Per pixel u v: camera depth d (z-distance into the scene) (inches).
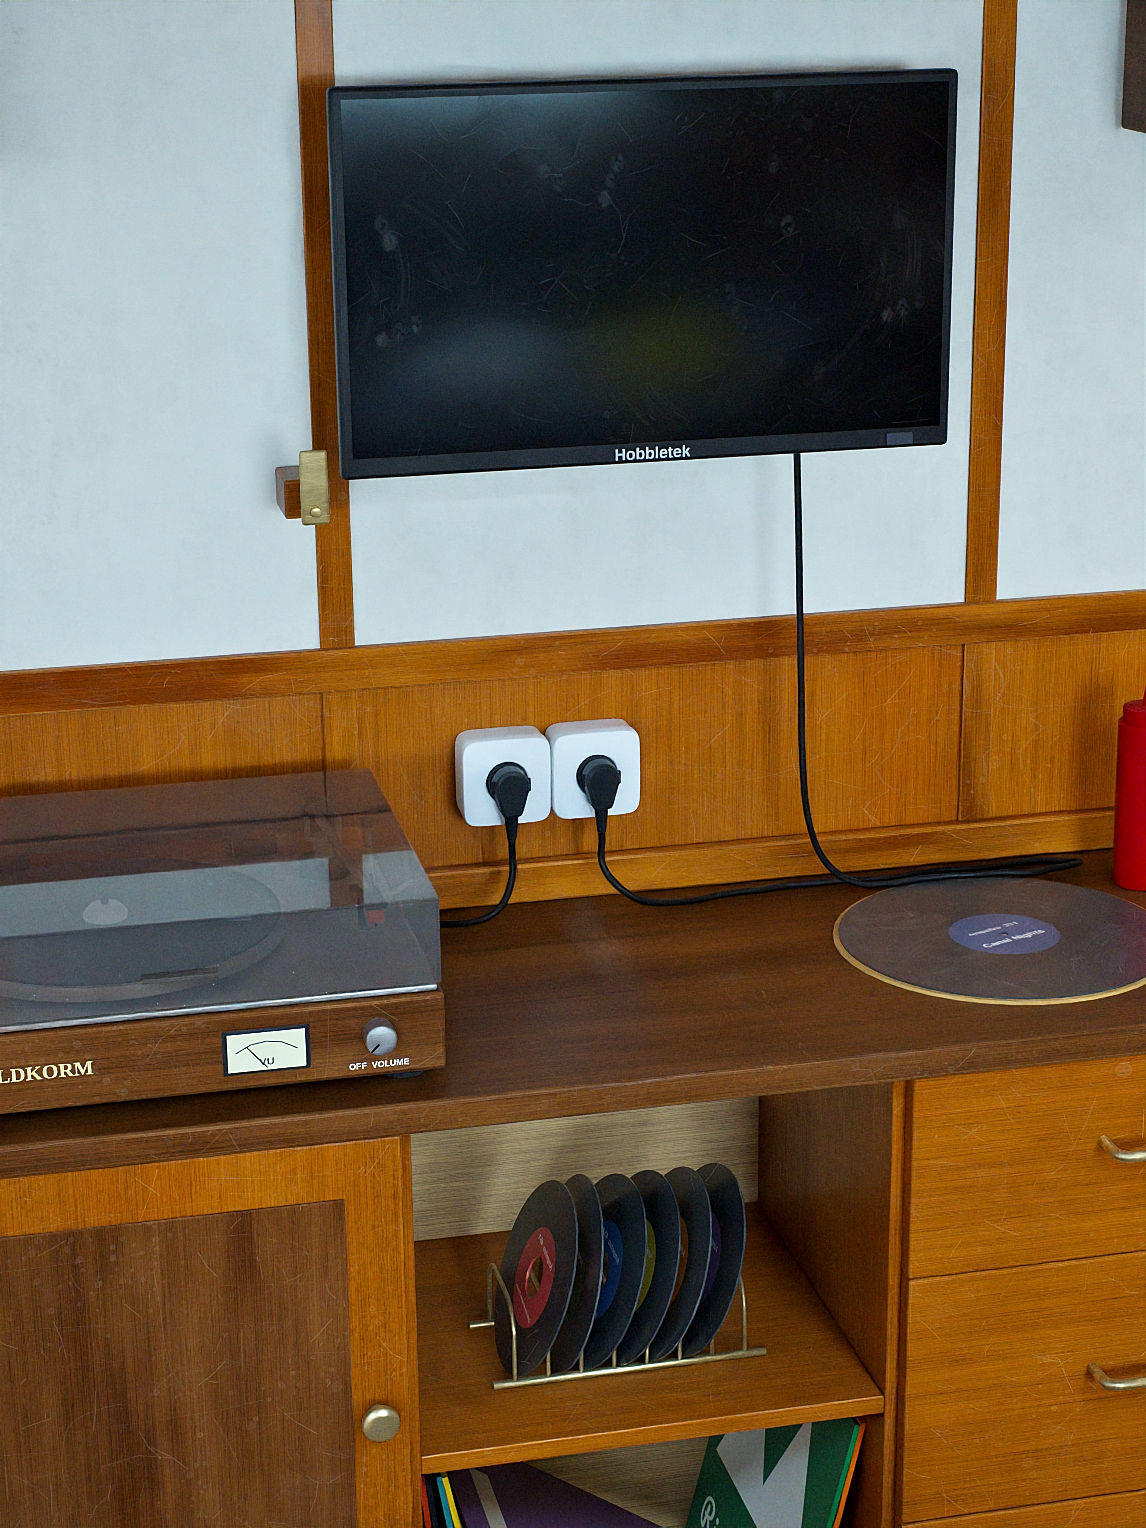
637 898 105.00
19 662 100.12
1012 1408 98.85
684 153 95.83
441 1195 109.51
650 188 95.92
